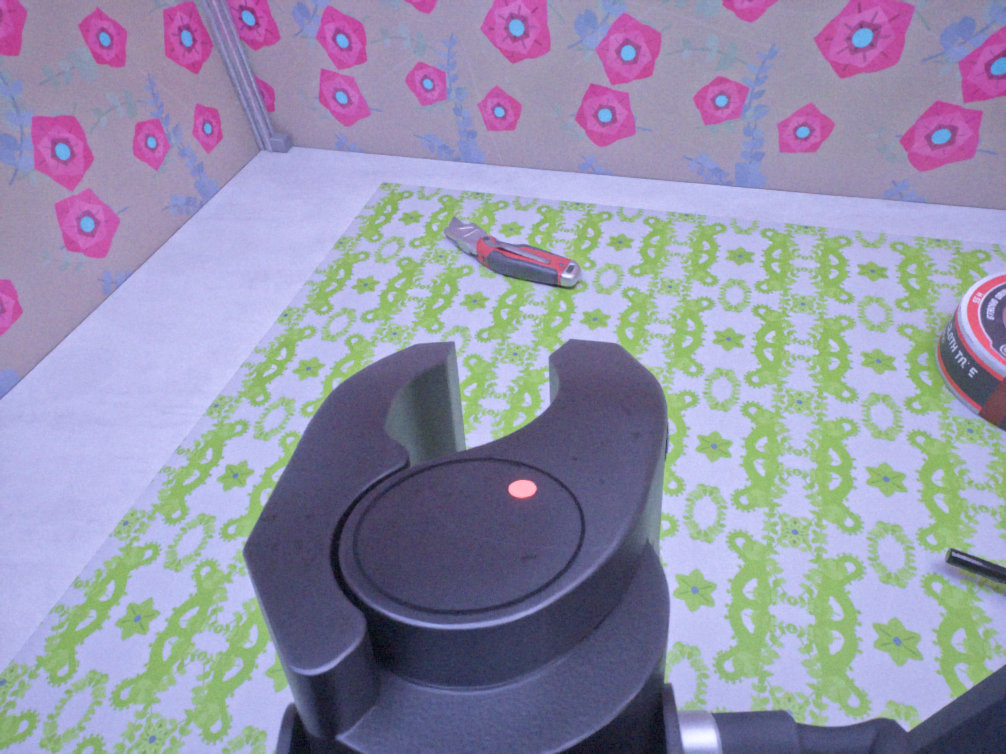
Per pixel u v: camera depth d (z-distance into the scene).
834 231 0.628
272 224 0.723
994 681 0.231
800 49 0.583
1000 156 0.599
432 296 0.615
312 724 0.087
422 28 0.673
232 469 0.500
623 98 0.663
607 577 0.099
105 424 0.546
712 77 0.623
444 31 0.668
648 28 0.608
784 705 0.361
